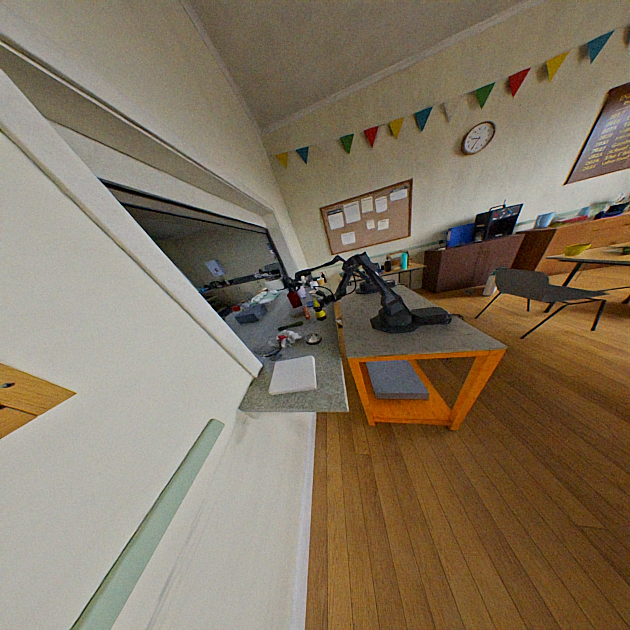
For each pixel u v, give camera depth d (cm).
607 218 174.8
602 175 185.1
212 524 35.7
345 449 93.6
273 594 45.8
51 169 25.6
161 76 57.5
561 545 54.2
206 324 46.0
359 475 82.0
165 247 451.2
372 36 125.2
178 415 34.9
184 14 87.0
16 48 26.1
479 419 91.5
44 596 17.9
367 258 63.8
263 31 107.2
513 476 70.0
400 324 65.7
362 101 168.4
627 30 132.7
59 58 30.1
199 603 30.2
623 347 109.3
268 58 122.2
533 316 156.9
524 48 141.8
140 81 48.3
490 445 80.6
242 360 56.6
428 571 55.5
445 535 60.9
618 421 77.7
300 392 50.7
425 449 85.1
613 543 52.5
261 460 55.1
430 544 60.0
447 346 51.6
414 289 292.7
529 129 169.4
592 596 46.6
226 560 36.5
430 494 70.9
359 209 227.1
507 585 50.5
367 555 61.0
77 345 24.5
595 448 71.7
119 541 23.6
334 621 51.7
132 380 29.4
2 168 22.4
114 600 21.0
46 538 18.8
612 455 68.8
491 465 74.4
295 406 46.5
